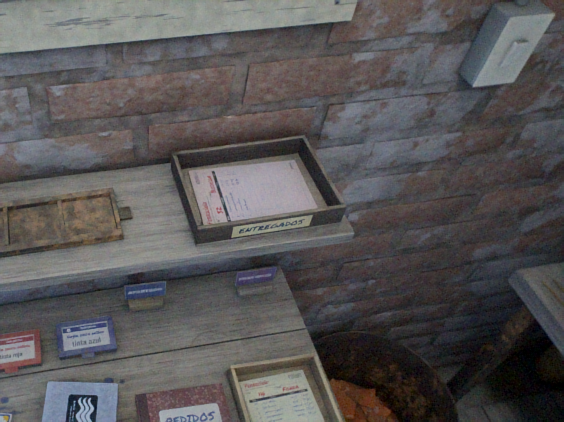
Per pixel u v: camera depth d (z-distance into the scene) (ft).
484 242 4.269
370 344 4.890
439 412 4.577
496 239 4.275
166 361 3.455
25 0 2.120
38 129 2.689
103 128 2.756
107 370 3.414
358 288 4.484
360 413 5.098
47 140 2.742
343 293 4.480
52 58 2.399
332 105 2.904
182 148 2.945
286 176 2.884
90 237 2.596
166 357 3.472
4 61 2.369
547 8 2.539
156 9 2.244
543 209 4.062
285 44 2.561
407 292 4.688
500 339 4.012
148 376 3.389
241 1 2.284
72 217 2.717
